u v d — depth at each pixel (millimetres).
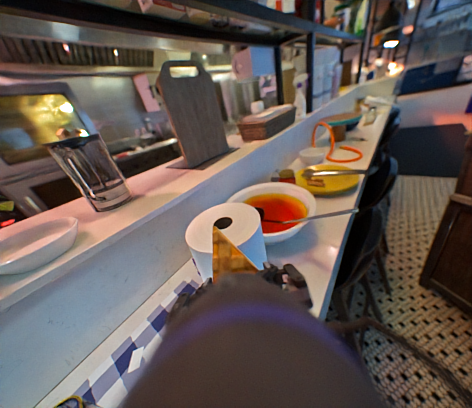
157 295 487
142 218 425
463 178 887
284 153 1018
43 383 358
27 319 326
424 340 1027
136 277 452
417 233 1607
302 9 1274
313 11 1059
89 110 2624
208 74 667
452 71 6289
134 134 3081
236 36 917
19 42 1994
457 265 1033
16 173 1542
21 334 325
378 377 938
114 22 544
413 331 1063
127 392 54
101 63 2598
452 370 932
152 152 2527
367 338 1062
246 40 977
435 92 6410
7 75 2118
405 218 1774
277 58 1263
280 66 1283
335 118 1256
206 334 55
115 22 546
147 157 2561
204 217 400
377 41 4006
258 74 1164
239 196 688
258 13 694
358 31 2136
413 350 94
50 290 340
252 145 826
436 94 6118
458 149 2735
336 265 534
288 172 722
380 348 1021
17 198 1563
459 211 944
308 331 58
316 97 1330
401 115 4899
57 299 349
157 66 3146
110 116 2808
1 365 316
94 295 392
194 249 315
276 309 67
